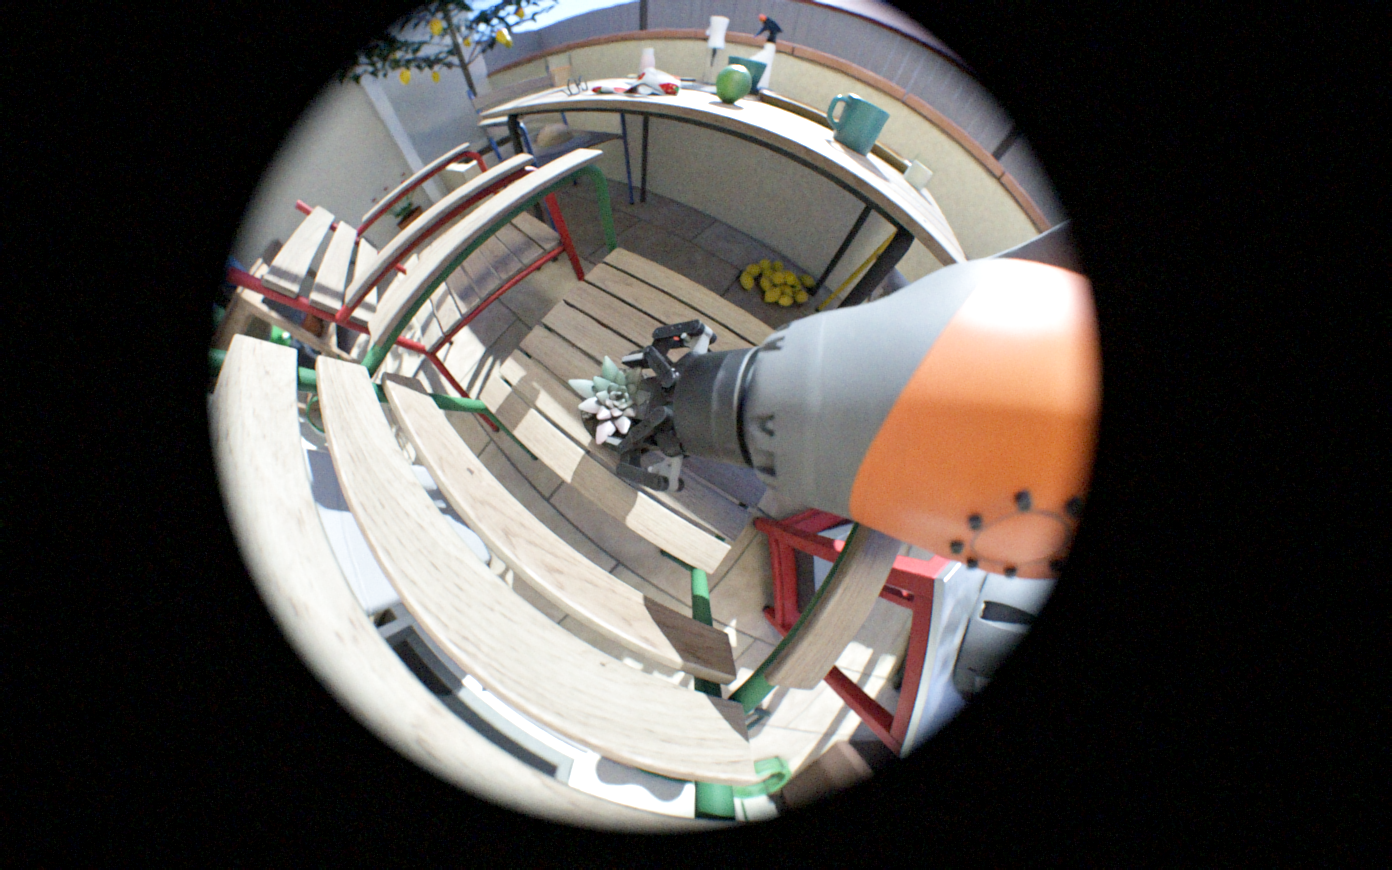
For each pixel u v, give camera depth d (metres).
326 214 0.169
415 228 0.208
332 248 0.183
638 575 0.637
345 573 0.143
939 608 0.089
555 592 0.125
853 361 0.069
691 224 1.136
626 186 1.277
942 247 0.137
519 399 0.363
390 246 0.200
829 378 0.075
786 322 0.946
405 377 0.204
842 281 0.944
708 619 0.183
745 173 0.838
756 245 1.103
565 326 0.407
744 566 0.646
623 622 0.127
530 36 1.224
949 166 0.233
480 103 0.455
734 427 0.121
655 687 0.078
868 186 0.162
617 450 0.218
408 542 0.077
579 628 0.555
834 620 0.087
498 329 0.906
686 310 0.422
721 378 0.131
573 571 0.156
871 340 0.065
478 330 0.905
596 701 0.057
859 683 0.368
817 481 0.079
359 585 0.156
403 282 0.170
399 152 0.686
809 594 0.427
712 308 0.425
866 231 0.670
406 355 0.864
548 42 1.426
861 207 0.610
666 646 0.118
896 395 0.053
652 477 0.177
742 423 0.124
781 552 0.534
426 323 0.413
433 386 0.817
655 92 0.232
